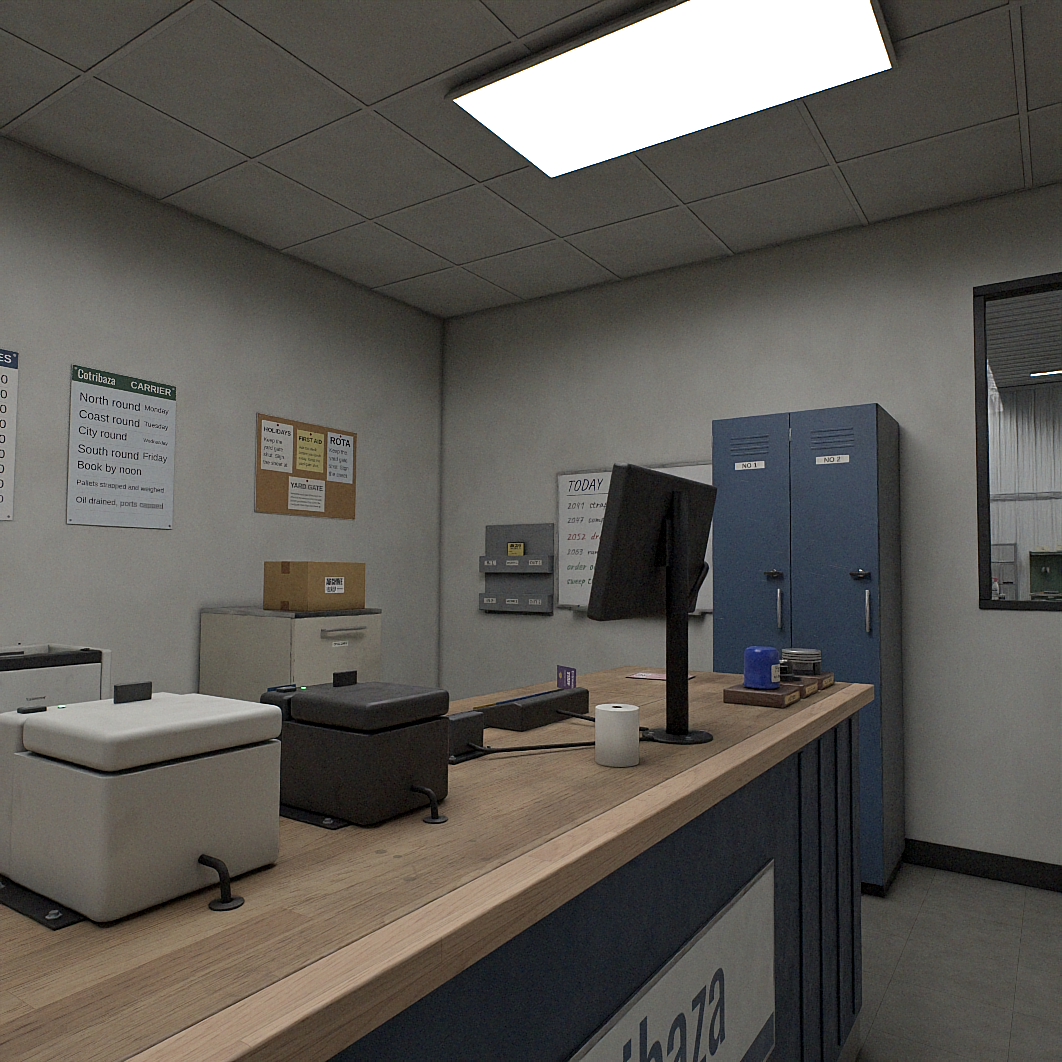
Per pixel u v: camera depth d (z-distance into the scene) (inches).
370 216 133.20
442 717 37.79
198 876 26.52
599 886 34.44
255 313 143.31
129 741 24.66
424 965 23.01
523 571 168.55
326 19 85.80
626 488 47.64
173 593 128.95
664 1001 39.23
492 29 87.20
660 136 105.36
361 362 165.01
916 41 88.68
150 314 126.63
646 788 40.17
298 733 35.90
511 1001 28.84
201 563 133.27
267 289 145.61
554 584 166.96
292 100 100.58
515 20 85.75
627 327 159.92
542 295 170.47
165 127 106.90
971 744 123.16
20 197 110.99
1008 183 120.55
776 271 143.46
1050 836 117.01
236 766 27.82
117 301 122.21
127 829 24.54
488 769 43.82
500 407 176.88
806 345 139.90
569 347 167.42
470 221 134.84
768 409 143.19
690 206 128.80
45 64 93.76
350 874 28.45
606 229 137.61
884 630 116.00
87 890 24.33
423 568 179.81
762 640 122.41
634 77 92.89
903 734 128.57
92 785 24.43
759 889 51.70
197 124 106.13
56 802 25.60
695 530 57.49
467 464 181.43
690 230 137.78
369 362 166.94
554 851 30.95
